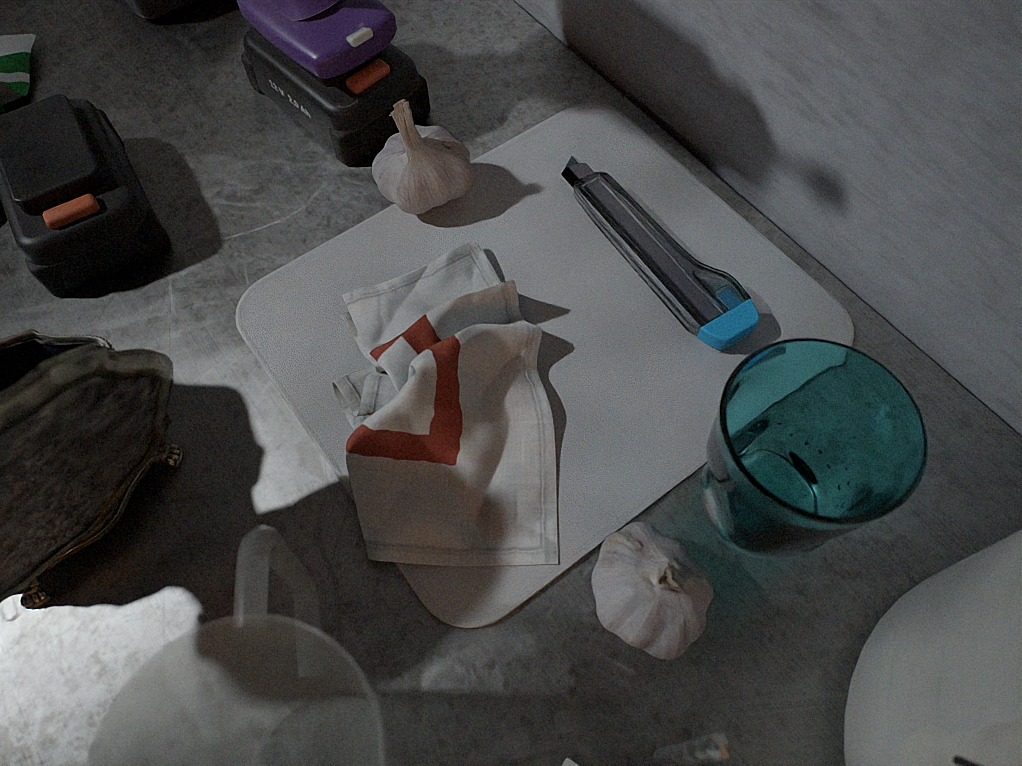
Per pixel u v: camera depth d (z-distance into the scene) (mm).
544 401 415
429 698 358
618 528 391
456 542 387
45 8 595
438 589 378
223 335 453
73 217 437
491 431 404
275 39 472
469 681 361
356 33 460
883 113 389
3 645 372
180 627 375
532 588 378
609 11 522
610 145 514
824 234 470
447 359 388
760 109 457
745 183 504
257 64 516
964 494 400
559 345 442
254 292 463
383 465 395
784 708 353
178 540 395
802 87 422
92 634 374
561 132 521
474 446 399
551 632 371
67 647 371
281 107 534
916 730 273
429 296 455
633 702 356
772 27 416
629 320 449
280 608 378
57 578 387
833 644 366
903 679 294
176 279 472
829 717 351
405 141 445
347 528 397
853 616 372
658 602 334
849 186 433
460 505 397
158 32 580
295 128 531
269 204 499
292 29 465
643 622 334
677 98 513
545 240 478
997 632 239
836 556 386
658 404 424
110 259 463
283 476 411
